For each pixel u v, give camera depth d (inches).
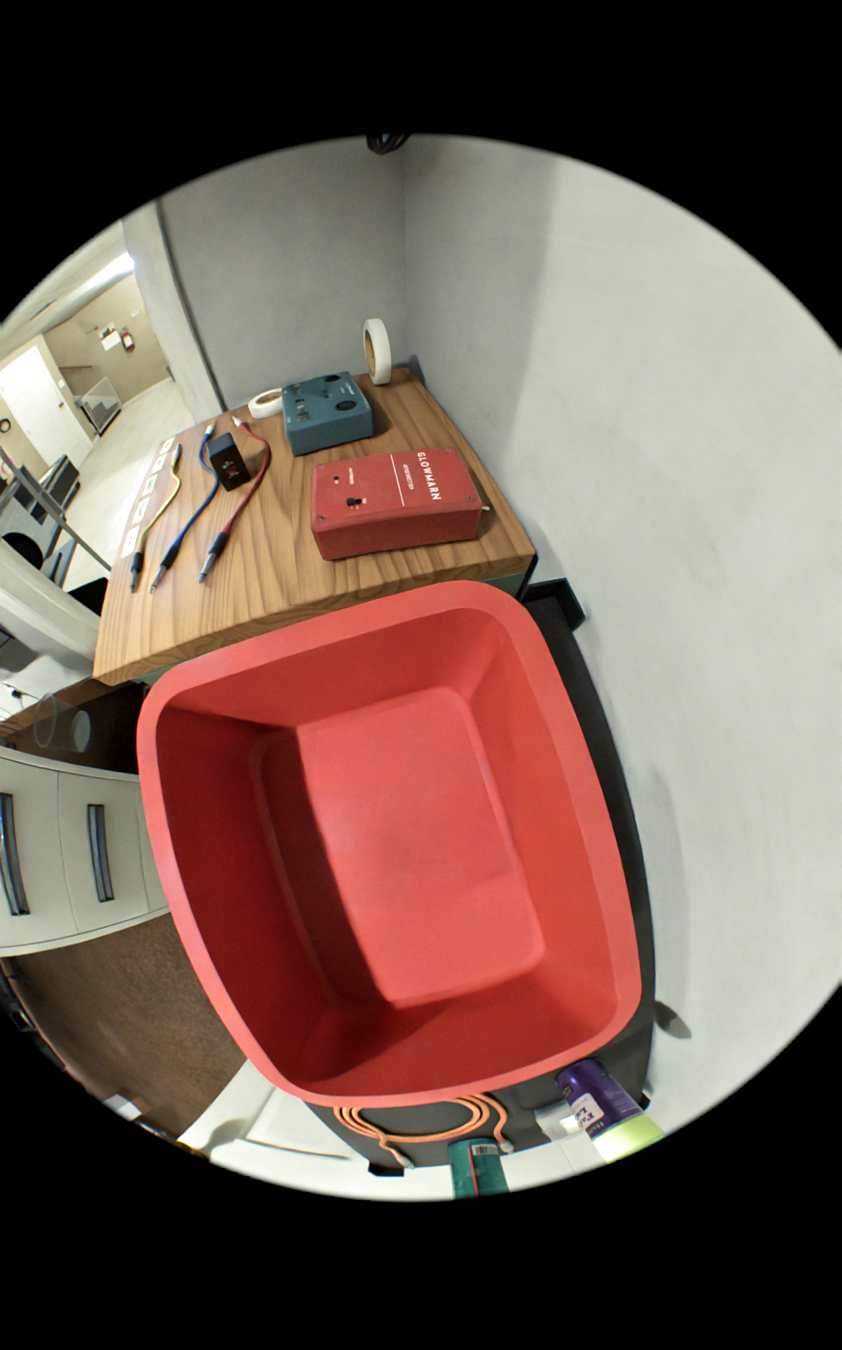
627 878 6.86
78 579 56.43
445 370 12.69
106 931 14.64
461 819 7.64
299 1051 3.47
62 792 16.14
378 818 7.69
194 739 6.10
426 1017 5.09
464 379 11.39
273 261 7.19
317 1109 3.44
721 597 4.44
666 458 4.54
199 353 11.28
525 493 10.84
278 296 9.89
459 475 9.22
